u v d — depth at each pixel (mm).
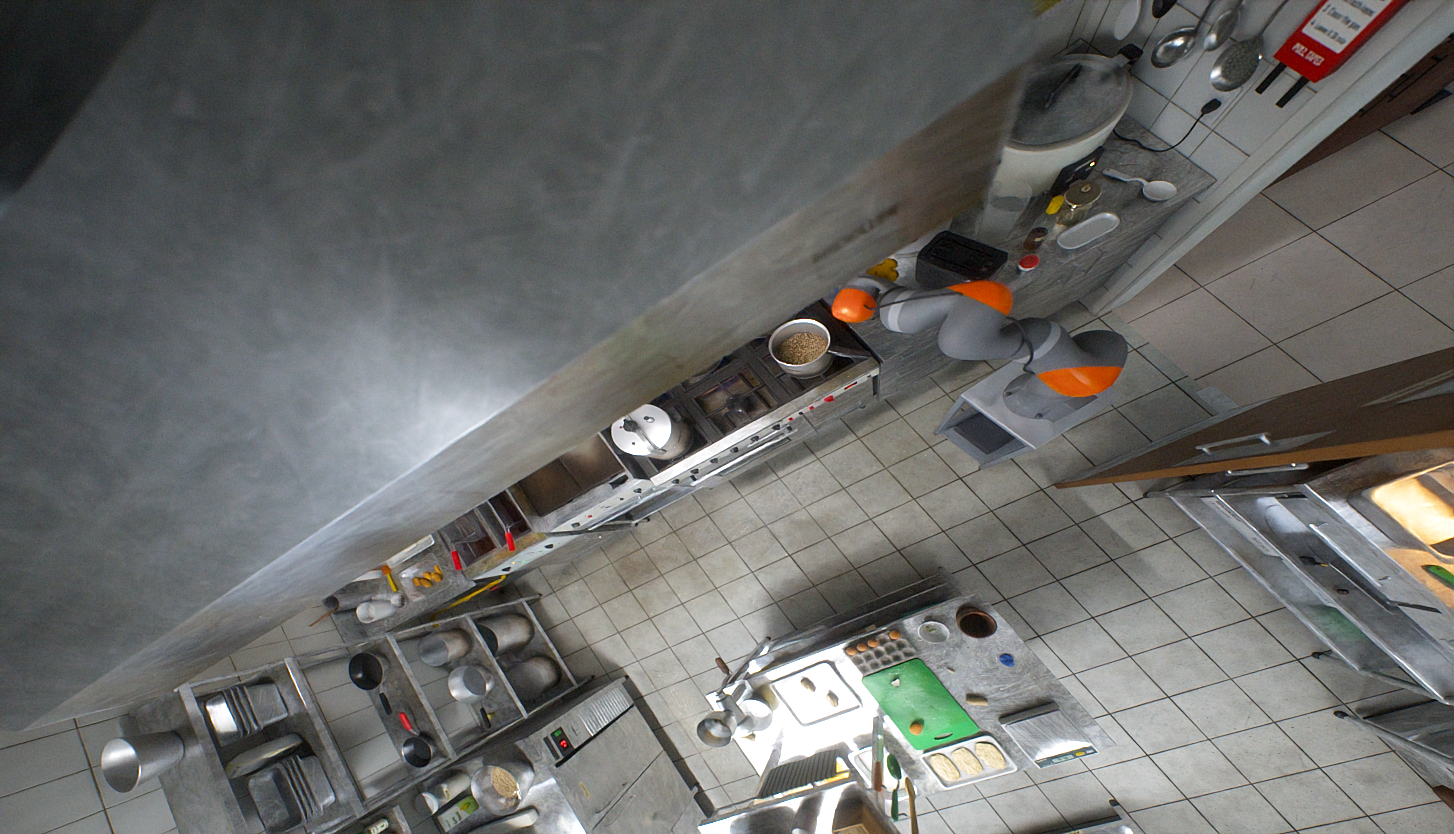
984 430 2110
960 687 1541
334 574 938
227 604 850
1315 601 1785
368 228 461
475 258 494
